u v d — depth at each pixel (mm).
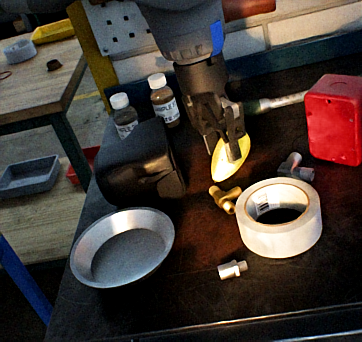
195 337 570
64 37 1766
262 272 577
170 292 589
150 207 673
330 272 551
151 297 590
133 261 631
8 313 1884
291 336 539
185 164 809
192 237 658
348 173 682
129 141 734
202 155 818
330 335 529
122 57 1036
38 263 1748
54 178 2152
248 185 719
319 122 675
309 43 963
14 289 1988
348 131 652
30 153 2958
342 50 971
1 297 1969
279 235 561
